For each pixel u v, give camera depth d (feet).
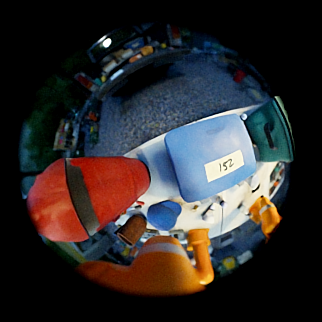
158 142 0.994
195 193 0.454
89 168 0.282
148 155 1.041
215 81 2.030
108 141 4.924
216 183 0.399
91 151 6.206
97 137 5.684
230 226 0.476
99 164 0.362
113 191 0.350
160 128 3.493
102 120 5.677
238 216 0.452
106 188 0.307
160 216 0.710
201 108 2.736
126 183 0.483
